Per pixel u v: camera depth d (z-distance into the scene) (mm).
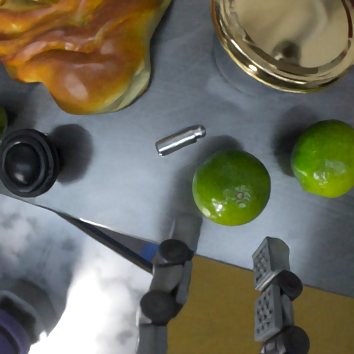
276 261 101
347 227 163
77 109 166
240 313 1045
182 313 1106
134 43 138
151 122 180
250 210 130
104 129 188
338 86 141
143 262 406
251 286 1004
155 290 88
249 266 188
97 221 208
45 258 420
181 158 181
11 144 163
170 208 192
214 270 1024
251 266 188
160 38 163
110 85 148
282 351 74
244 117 164
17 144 164
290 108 155
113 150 191
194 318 1099
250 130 165
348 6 78
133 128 183
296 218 172
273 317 83
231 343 1091
